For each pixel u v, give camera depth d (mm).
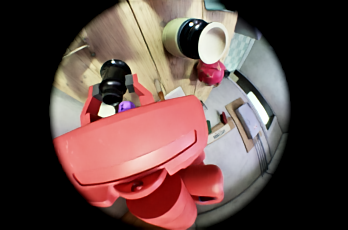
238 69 1171
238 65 1091
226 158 597
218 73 120
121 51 75
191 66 169
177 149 52
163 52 112
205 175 75
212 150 713
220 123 818
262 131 480
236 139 657
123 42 61
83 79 62
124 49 74
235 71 1308
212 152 701
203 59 62
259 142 445
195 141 61
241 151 548
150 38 75
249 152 477
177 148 53
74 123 66
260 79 606
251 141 522
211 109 959
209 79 146
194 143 59
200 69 139
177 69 168
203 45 51
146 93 57
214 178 61
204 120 70
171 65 151
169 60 136
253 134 484
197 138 61
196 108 68
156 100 268
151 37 74
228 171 494
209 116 922
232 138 686
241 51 643
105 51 56
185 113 61
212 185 53
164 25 57
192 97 70
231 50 679
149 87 195
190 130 59
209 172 76
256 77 704
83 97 91
